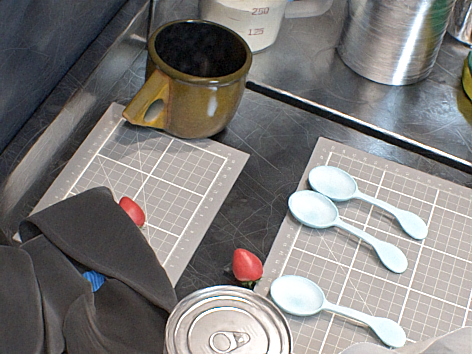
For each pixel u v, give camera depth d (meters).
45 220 0.857
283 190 0.942
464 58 1.104
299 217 0.903
